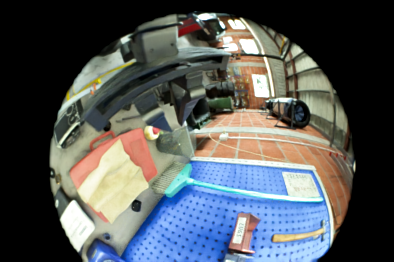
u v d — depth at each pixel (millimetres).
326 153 455
